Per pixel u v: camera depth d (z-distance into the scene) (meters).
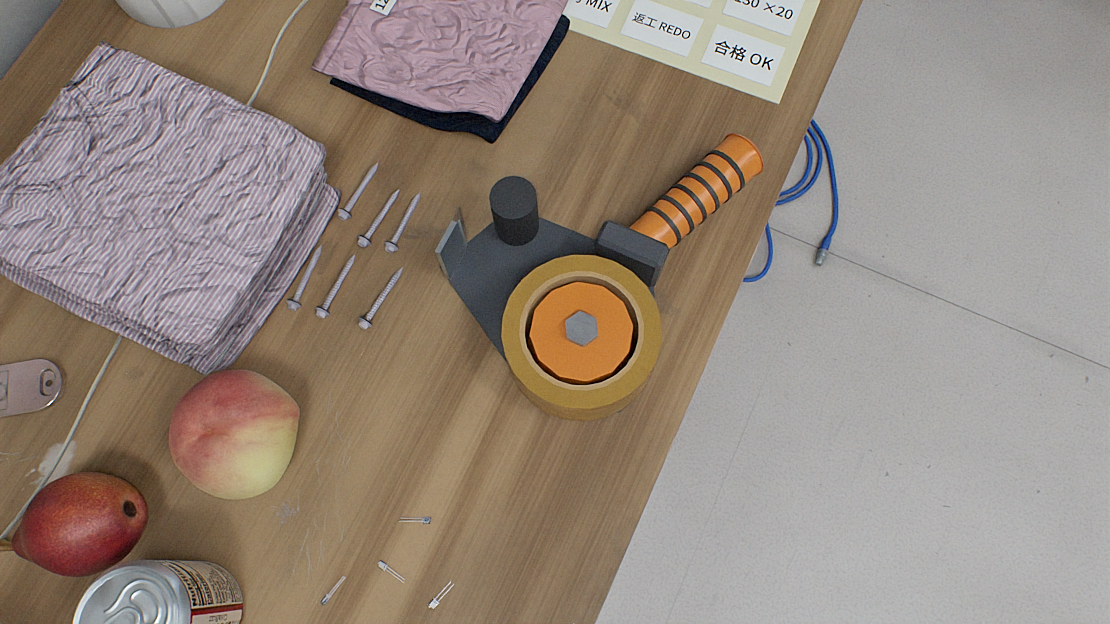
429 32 0.639
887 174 1.517
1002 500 1.337
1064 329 1.423
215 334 0.555
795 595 1.296
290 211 0.554
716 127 0.648
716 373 1.406
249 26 0.681
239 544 0.555
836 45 0.670
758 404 1.389
